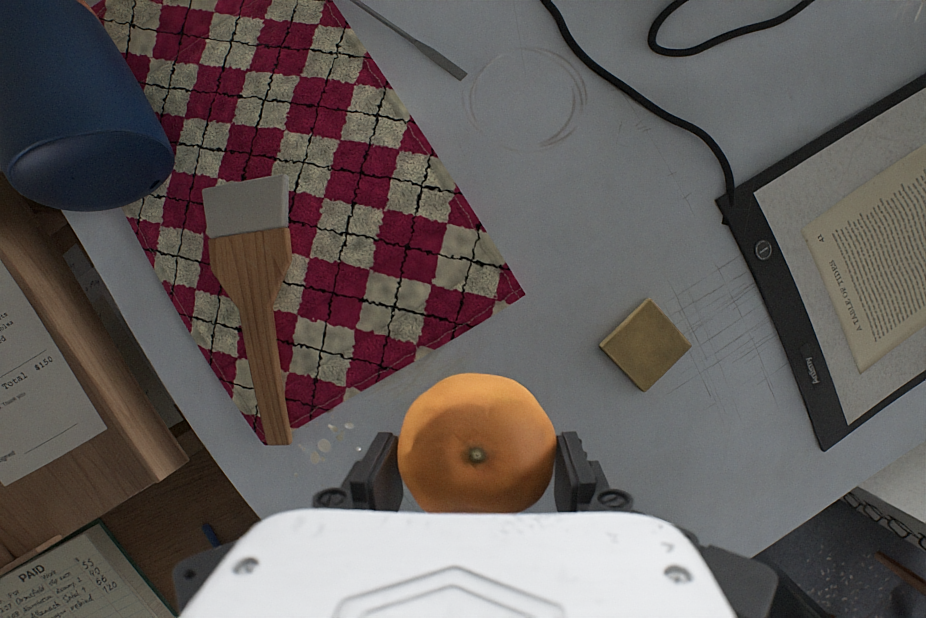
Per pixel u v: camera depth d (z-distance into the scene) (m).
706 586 0.066
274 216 0.261
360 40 0.261
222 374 0.283
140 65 0.253
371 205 0.272
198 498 0.446
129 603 0.442
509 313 0.286
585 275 0.285
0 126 0.176
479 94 0.268
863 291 0.285
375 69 0.260
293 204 0.270
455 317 0.282
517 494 0.137
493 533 0.084
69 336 0.285
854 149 0.272
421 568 0.073
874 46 0.268
